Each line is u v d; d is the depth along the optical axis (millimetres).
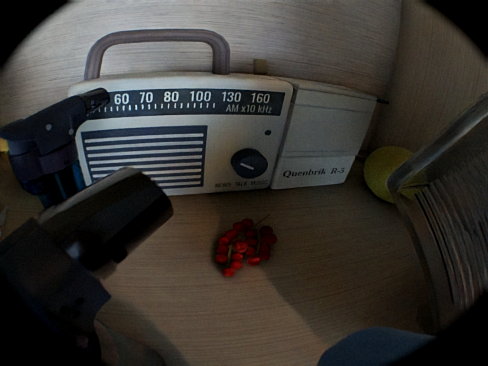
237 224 191
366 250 187
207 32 160
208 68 272
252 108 192
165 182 212
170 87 162
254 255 176
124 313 110
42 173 100
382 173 235
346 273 163
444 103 235
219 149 209
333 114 219
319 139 233
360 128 240
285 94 192
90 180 188
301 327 117
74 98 113
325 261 174
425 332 98
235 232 186
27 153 87
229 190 243
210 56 262
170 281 143
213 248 178
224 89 175
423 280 150
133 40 146
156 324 108
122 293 125
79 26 184
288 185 261
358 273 163
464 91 196
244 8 224
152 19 210
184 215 208
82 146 167
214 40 166
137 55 238
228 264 165
